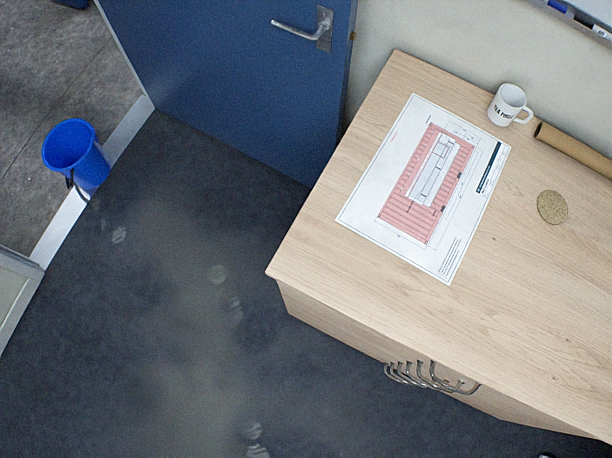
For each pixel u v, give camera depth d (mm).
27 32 2299
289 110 1398
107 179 1942
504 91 999
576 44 790
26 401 1610
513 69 968
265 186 1921
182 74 1565
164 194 1913
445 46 1028
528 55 902
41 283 1782
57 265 1809
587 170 999
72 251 1830
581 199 973
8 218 1888
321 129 1399
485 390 992
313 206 968
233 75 1379
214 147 1986
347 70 1093
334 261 928
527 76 961
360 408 1622
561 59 851
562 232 945
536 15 790
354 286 911
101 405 1618
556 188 982
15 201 1917
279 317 1740
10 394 1617
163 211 1887
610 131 937
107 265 1810
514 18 832
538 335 870
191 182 1931
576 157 981
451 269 919
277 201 1898
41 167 1974
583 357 849
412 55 1122
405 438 1581
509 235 944
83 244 1841
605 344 856
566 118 1000
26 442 1551
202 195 1910
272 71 1240
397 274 918
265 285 1781
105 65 2170
